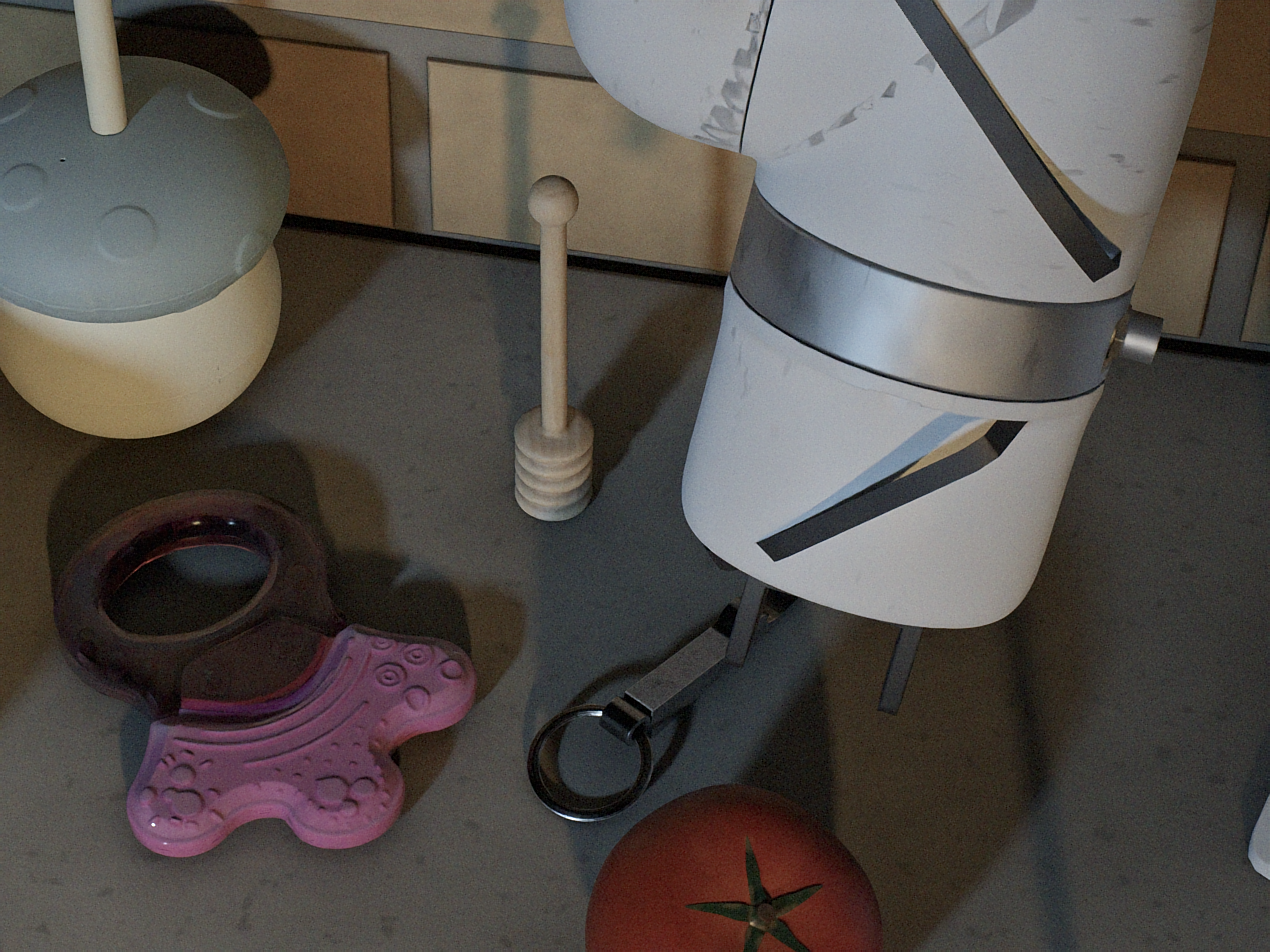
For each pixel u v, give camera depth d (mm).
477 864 678
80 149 740
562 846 681
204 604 743
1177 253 776
